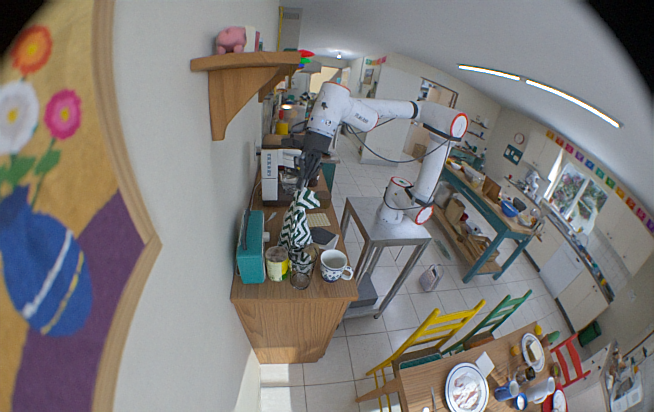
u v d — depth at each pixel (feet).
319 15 4.294
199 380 1.153
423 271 6.957
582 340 4.551
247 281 2.256
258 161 4.360
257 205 3.406
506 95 6.286
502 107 9.436
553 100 2.807
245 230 2.057
